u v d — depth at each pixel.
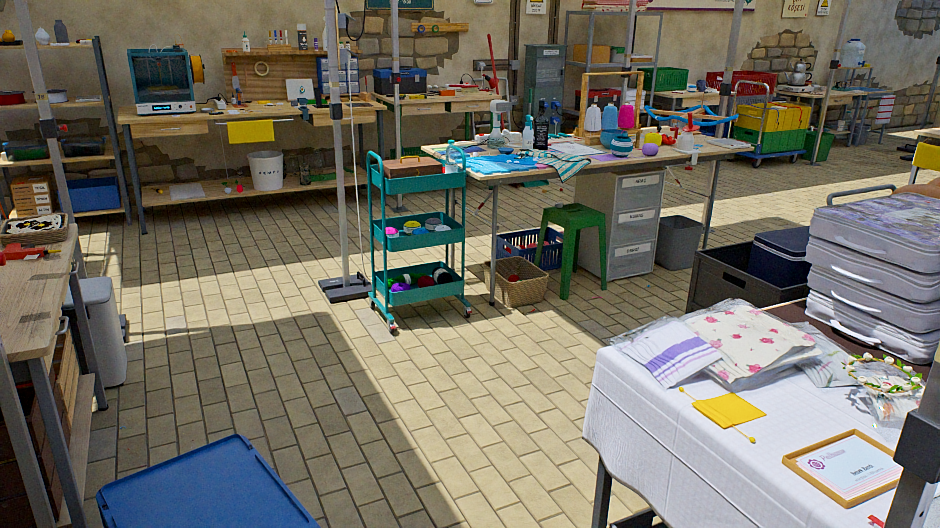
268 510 1.640
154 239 4.376
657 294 3.664
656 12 5.951
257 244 4.316
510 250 4.039
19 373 1.591
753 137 6.524
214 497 1.680
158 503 1.657
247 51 4.799
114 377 2.686
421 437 2.434
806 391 1.394
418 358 2.971
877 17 7.941
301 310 3.411
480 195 5.483
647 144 3.520
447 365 2.919
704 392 1.385
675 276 3.919
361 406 2.615
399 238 3.041
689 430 1.314
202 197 4.639
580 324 3.308
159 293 3.582
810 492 1.105
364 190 5.576
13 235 2.095
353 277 3.729
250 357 2.958
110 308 2.602
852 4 7.668
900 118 8.816
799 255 2.360
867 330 1.579
